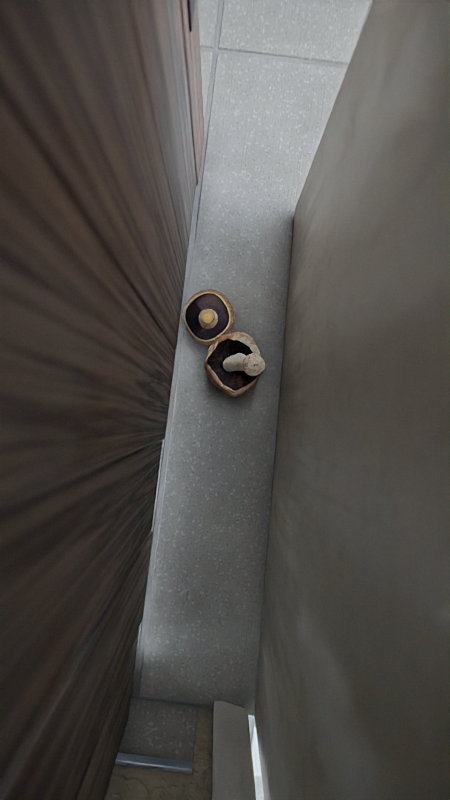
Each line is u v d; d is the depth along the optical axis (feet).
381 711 0.622
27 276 0.469
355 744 0.709
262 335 2.008
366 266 0.865
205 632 1.965
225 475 1.987
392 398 0.679
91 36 0.565
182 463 1.989
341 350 0.997
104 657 1.148
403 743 0.550
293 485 1.445
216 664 1.961
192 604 1.969
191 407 1.997
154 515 1.982
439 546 0.504
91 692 1.041
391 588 0.624
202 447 1.992
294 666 1.202
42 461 0.572
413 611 0.553
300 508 1.301
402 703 0.562
